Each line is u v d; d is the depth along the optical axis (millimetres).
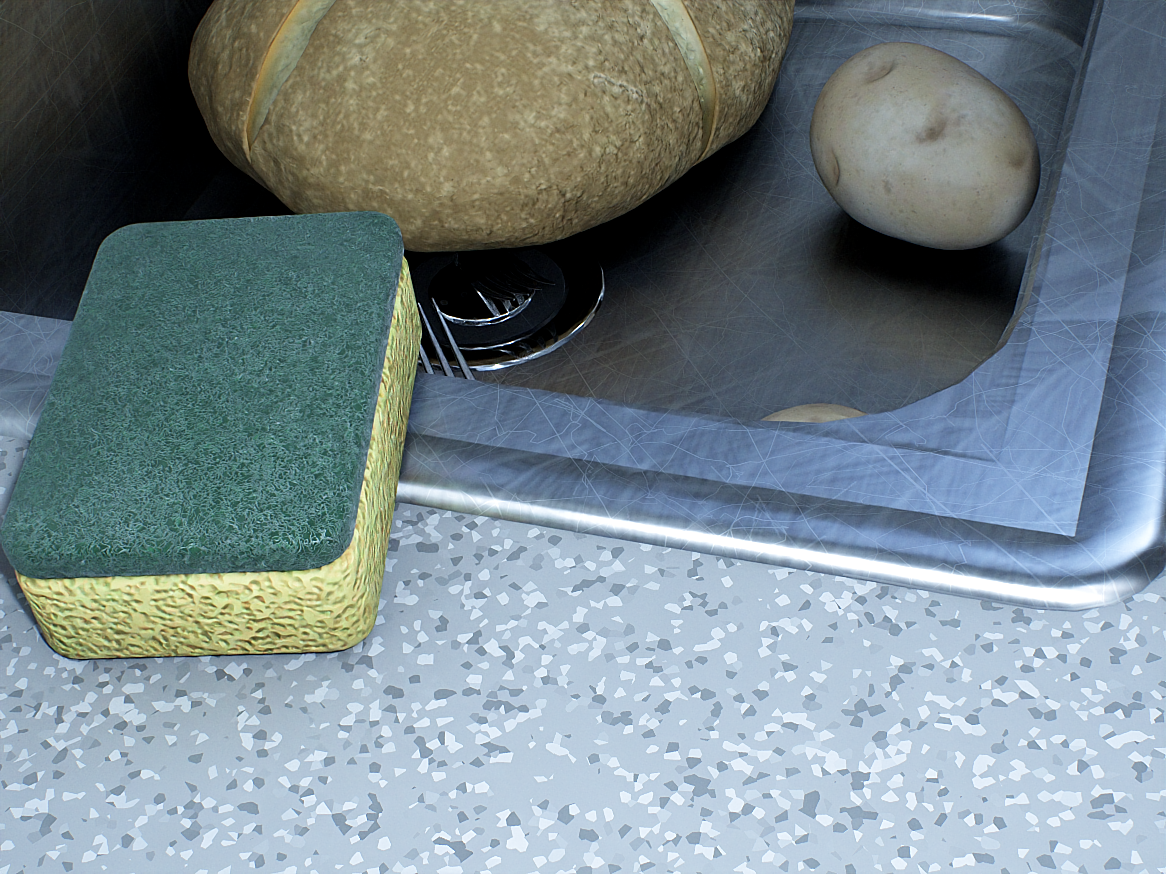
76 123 718
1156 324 410
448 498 393
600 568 378
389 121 680
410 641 368
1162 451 382
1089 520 371
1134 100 475
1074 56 805
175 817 342
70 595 356
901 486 383
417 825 336
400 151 678
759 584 371
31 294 702
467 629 369
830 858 323
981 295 697
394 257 399
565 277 728
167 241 409
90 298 398
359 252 399
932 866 320
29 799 348
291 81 700
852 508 379
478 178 678
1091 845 320
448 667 362
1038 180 689
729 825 330
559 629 367
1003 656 352
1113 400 395
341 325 384
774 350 685
